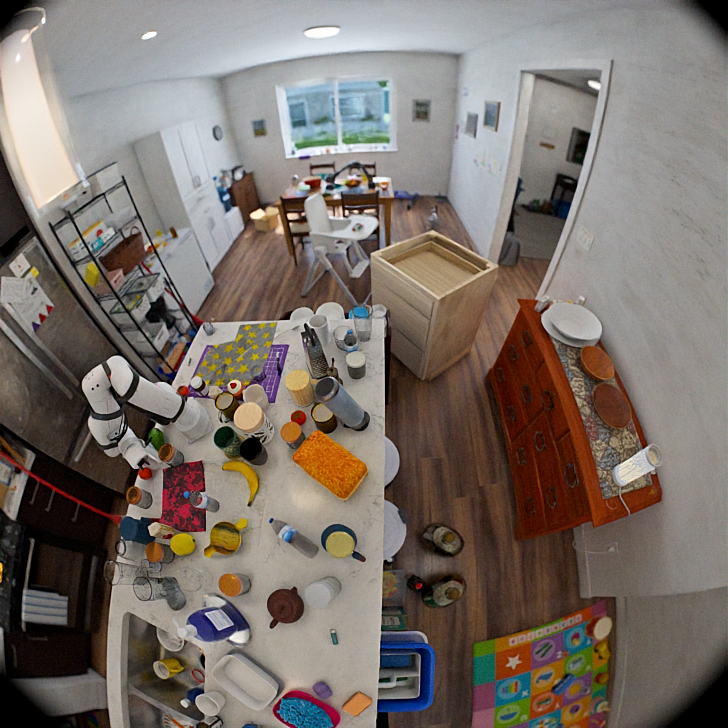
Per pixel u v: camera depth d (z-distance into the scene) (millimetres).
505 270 3138
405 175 4583
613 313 1184
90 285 1302
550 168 4017
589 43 637
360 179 3374
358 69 3086
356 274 2581
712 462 471
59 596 587
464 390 2097
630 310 1045
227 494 814
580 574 1083
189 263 2632
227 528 729
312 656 482
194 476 845
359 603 597
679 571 434
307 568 668
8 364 685
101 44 488
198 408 953
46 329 952
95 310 1369
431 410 2005
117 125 1562
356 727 309
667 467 716
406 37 2006
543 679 670
